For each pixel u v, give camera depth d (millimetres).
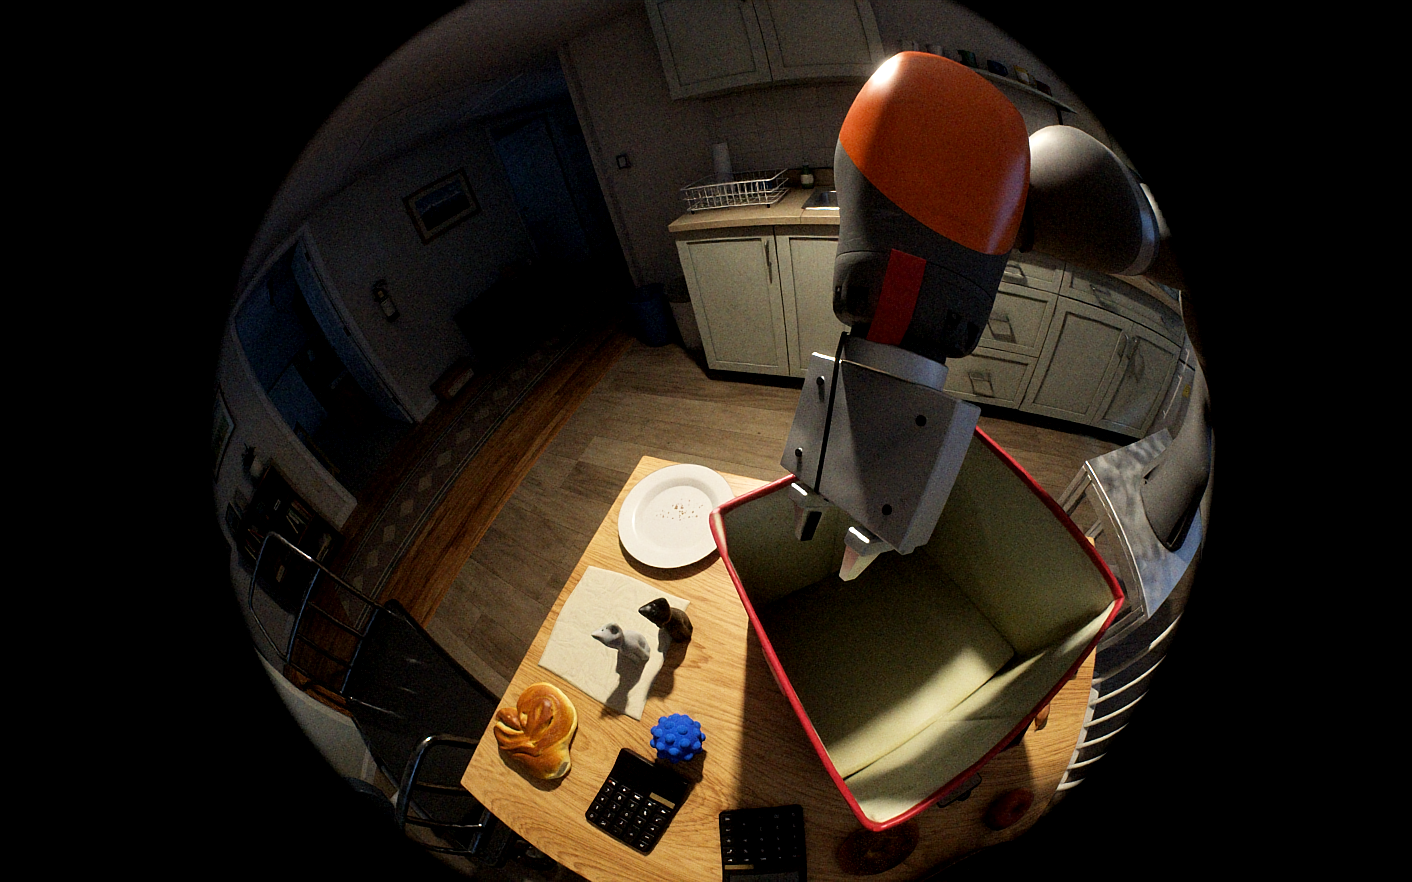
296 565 1513
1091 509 1055
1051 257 870
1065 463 1238
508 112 2399
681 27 903
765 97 1305
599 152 1798
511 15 575
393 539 1779
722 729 401
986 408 1550
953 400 164
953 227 142
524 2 501
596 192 3970
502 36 756
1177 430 826
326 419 3761
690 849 280
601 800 333
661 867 259
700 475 681
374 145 1095
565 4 679
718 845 282
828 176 1500
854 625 440
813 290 1449
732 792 337
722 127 1498
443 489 1983
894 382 197
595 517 1625
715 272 1562
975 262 148
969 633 359
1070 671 142
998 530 309
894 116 133
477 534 1684
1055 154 137
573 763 383
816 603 483
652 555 589
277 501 1305
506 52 981
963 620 375
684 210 1959
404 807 285
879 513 200
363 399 2817
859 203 172
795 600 497
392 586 1537
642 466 747
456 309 2786
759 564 401
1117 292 764
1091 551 193
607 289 3480
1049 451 1305
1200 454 205
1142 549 348
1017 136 111
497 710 446
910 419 186
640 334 2665
